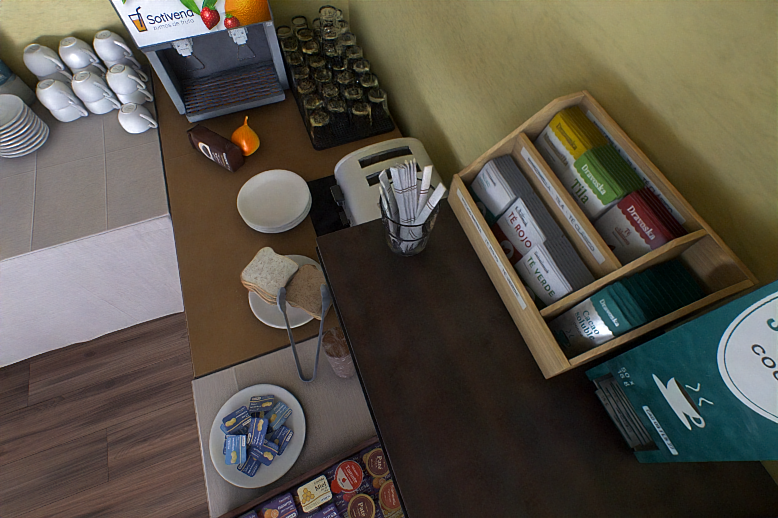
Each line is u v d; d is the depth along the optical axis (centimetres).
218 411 86.0
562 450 41.3
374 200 90.8
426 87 104.8
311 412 86.0
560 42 55.4
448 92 93.4
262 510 73.9
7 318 123.2
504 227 49.6
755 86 35.3
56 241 106.1
